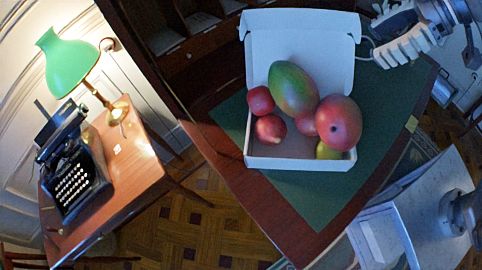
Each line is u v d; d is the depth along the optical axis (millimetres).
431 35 95
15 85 368
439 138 993
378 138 382
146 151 573
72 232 473
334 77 361
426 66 456
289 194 368
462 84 905
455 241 278
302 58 359
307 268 854
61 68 365
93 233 467
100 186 501
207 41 596
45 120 569
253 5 606
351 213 324
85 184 497
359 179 351
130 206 507
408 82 439
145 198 582
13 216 587
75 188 538
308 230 328
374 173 349
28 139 534
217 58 612
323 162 335
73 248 443
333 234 313
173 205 1169
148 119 1004
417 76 443
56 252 438
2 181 466
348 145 276
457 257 247
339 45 329
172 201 1184
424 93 410
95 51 452
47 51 331
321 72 363
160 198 1213
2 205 485
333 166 347
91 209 506
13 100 387
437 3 71
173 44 543
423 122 1090
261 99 359
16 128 458
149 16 577
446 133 989
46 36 300
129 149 591
